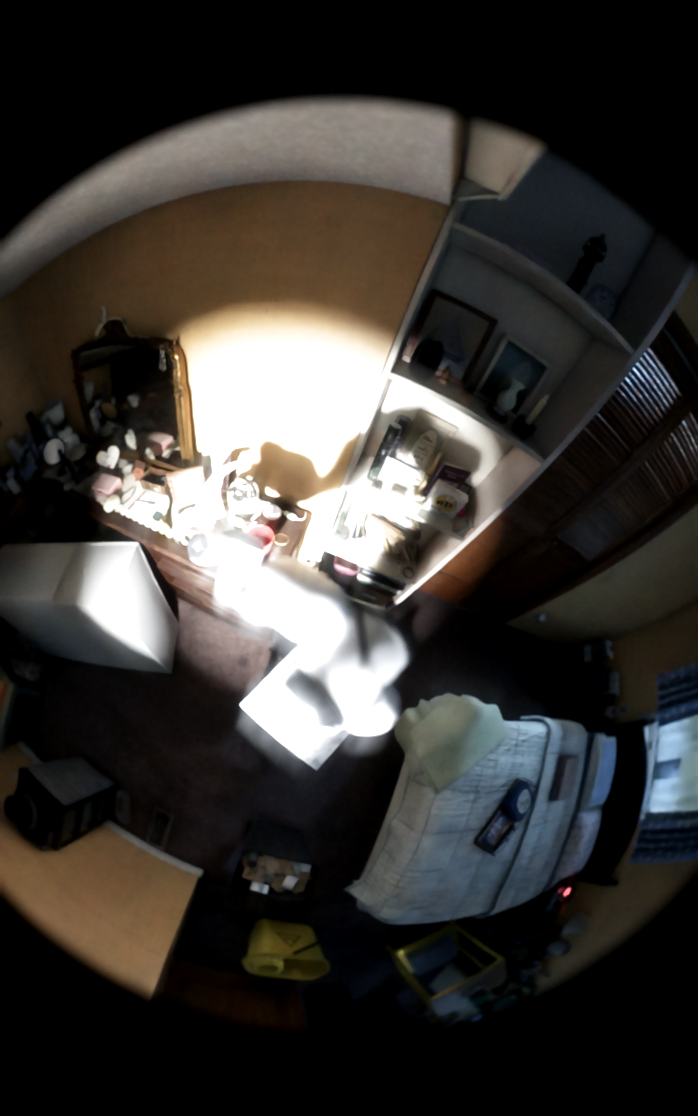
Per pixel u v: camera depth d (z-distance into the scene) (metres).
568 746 1.100
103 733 1.073
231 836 1.013
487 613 2.080
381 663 0.348
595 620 1.581
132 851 0.641
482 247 0.272
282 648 1.358
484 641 2.054
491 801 0.913
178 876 0.650
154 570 1.427
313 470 1.043
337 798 1.295
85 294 0.348
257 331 0.591
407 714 1.360
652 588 1.045
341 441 0.890
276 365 0.689
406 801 1.039
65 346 0.560
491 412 0.664
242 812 1.120
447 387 0.696
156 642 1.179
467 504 1.184
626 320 0.222
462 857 0.739
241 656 1.587
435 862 0.722
